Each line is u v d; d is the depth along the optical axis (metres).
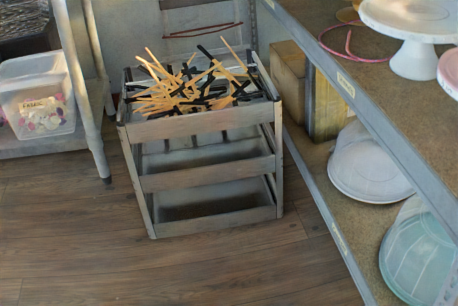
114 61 1.870
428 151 0.622
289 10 1.278
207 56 1.299
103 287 1.063
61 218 1.329
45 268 1.121
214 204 1.361
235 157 1.265
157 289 1.057
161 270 1.121
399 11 0.822
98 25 1.786
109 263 1.148
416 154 0.627
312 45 1.086
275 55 1.652
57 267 1.127
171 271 1.116
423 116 0.711
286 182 1.426
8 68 1.378
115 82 1.914
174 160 1.276
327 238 1.173
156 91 1.290
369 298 0.864
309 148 1.396
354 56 0.944
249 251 1.165
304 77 1.433
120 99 1.167
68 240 1.235
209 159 1.267
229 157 1.268
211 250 1.182
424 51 0.826
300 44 1.184
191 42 1.896
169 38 1.756
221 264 1.129
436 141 0.641
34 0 1.405
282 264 1.107
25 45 1.651
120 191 1.452
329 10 1.252
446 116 0.700
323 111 1.360
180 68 1.381
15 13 1.401
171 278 1.092
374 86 0.827
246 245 1.188
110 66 1.877
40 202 1.405
